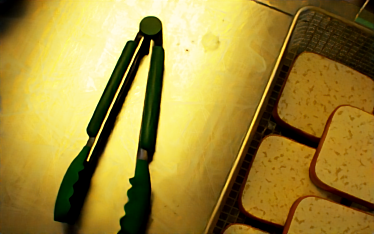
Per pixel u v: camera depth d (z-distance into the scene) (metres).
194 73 0.581
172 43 0.590
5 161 0.556
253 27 0.595
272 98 0.574
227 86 0.578
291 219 0.500
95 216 0.543
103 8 0.599
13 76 0.579
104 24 0.595
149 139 0.526
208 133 0.566
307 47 0.581
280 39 0.592
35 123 0.567
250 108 0.572
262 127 0.568
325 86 0.554
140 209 0.506
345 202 0.547
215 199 0.549
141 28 0.556
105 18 0.596
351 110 0.527
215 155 0.560
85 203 0.547
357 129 0.522
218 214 0.513
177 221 0.543
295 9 0.601
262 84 0.579
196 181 0.553
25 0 0.602
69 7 0.600
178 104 0.573
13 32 0.592
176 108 0.572
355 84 0.555
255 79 0.580
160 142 0.563
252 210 0.522
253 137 0.565
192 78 0.580
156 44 0.560
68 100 0.573
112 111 0.558
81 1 0.602
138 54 0.577
